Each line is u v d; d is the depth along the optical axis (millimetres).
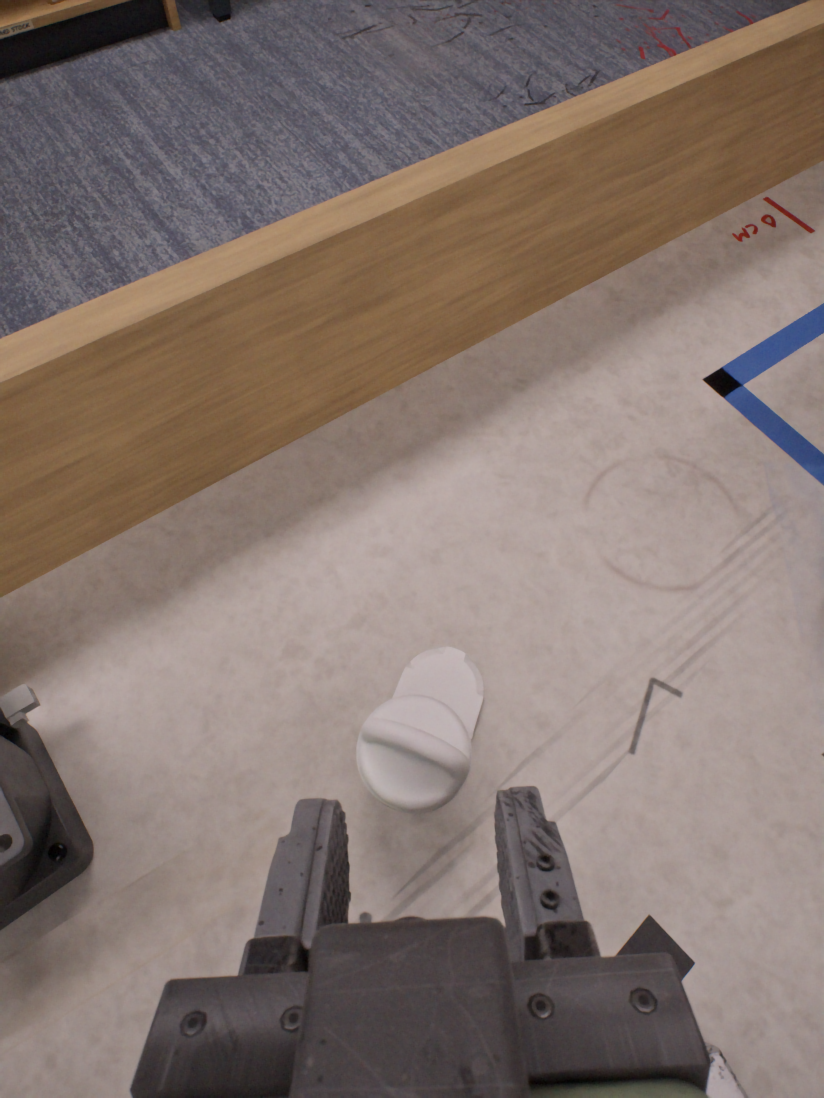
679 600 280
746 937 224
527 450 312
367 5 1496
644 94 281
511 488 303
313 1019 98
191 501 295
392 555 286
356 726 252
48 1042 206
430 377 331
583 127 271
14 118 1273
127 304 218
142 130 1266
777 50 308
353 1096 89
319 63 1385
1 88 1317
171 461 272
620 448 314
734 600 280
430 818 238
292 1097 90
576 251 333
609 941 222
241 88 1337
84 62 1365
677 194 350
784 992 217
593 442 316
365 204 244
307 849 163
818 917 227
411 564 284
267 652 265
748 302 361
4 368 205
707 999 215
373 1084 90
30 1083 201
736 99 318
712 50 299
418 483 302
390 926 111
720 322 354
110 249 1115
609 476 307
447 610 275
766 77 319
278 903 150
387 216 244
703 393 331
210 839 233
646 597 280
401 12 1487
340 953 107
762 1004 215
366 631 270
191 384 248
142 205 1168
